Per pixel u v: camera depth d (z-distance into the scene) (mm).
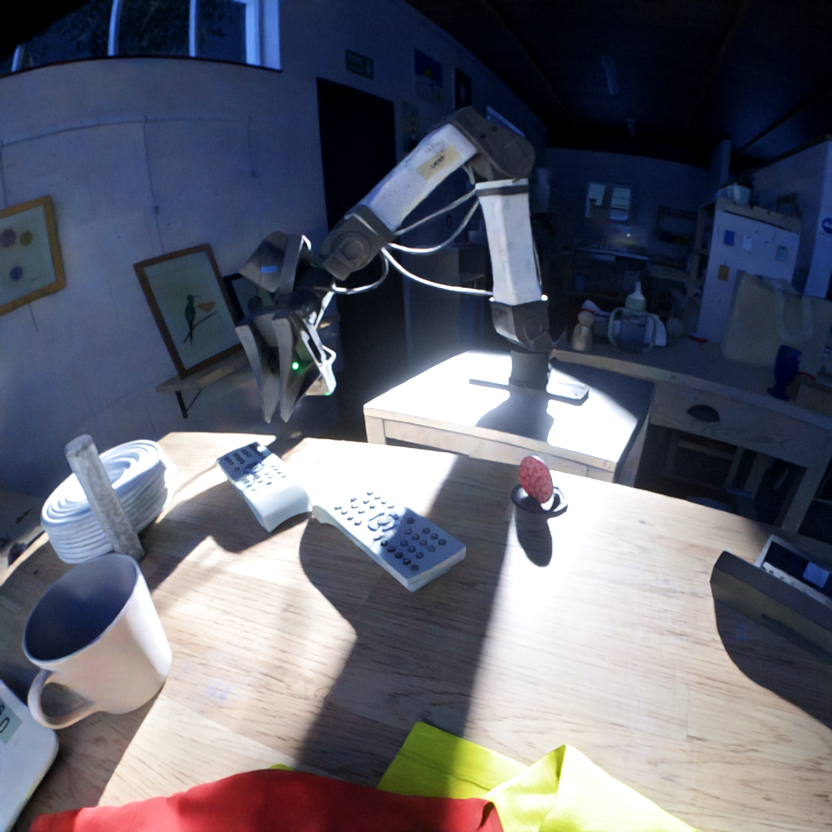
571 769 219
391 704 283
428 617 332
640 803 209
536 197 4429
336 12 855
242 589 356
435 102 1907
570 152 4645
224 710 278
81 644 276
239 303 1396
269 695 287
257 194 1245
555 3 1023
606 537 393
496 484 453
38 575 384
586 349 1147
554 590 349
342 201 1802
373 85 1402
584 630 321
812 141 1021
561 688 289
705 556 377
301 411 2074
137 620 246
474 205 498
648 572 362
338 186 1717
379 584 356
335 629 325
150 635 264
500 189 436
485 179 457
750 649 304
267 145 1138
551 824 189
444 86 1923
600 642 313
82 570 267
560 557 375
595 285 5964
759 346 1172
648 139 3995
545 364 666
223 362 1318
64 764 240
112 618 296
